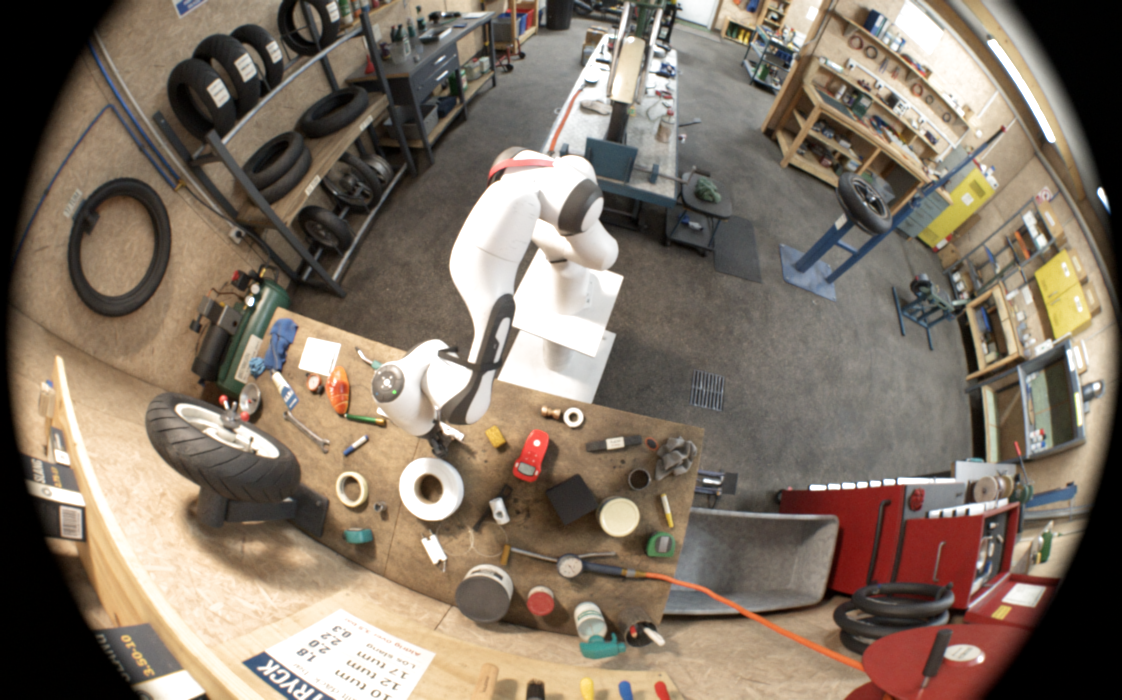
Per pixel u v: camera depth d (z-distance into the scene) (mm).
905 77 1457
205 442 327
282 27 837
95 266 378
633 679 429
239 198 1206
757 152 2793
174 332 936
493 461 809
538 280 1224
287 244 1722
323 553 620
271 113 1180
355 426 811
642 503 784
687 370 1858
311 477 737
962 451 1623
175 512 314
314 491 713
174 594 144
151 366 786
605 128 1591
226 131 727
